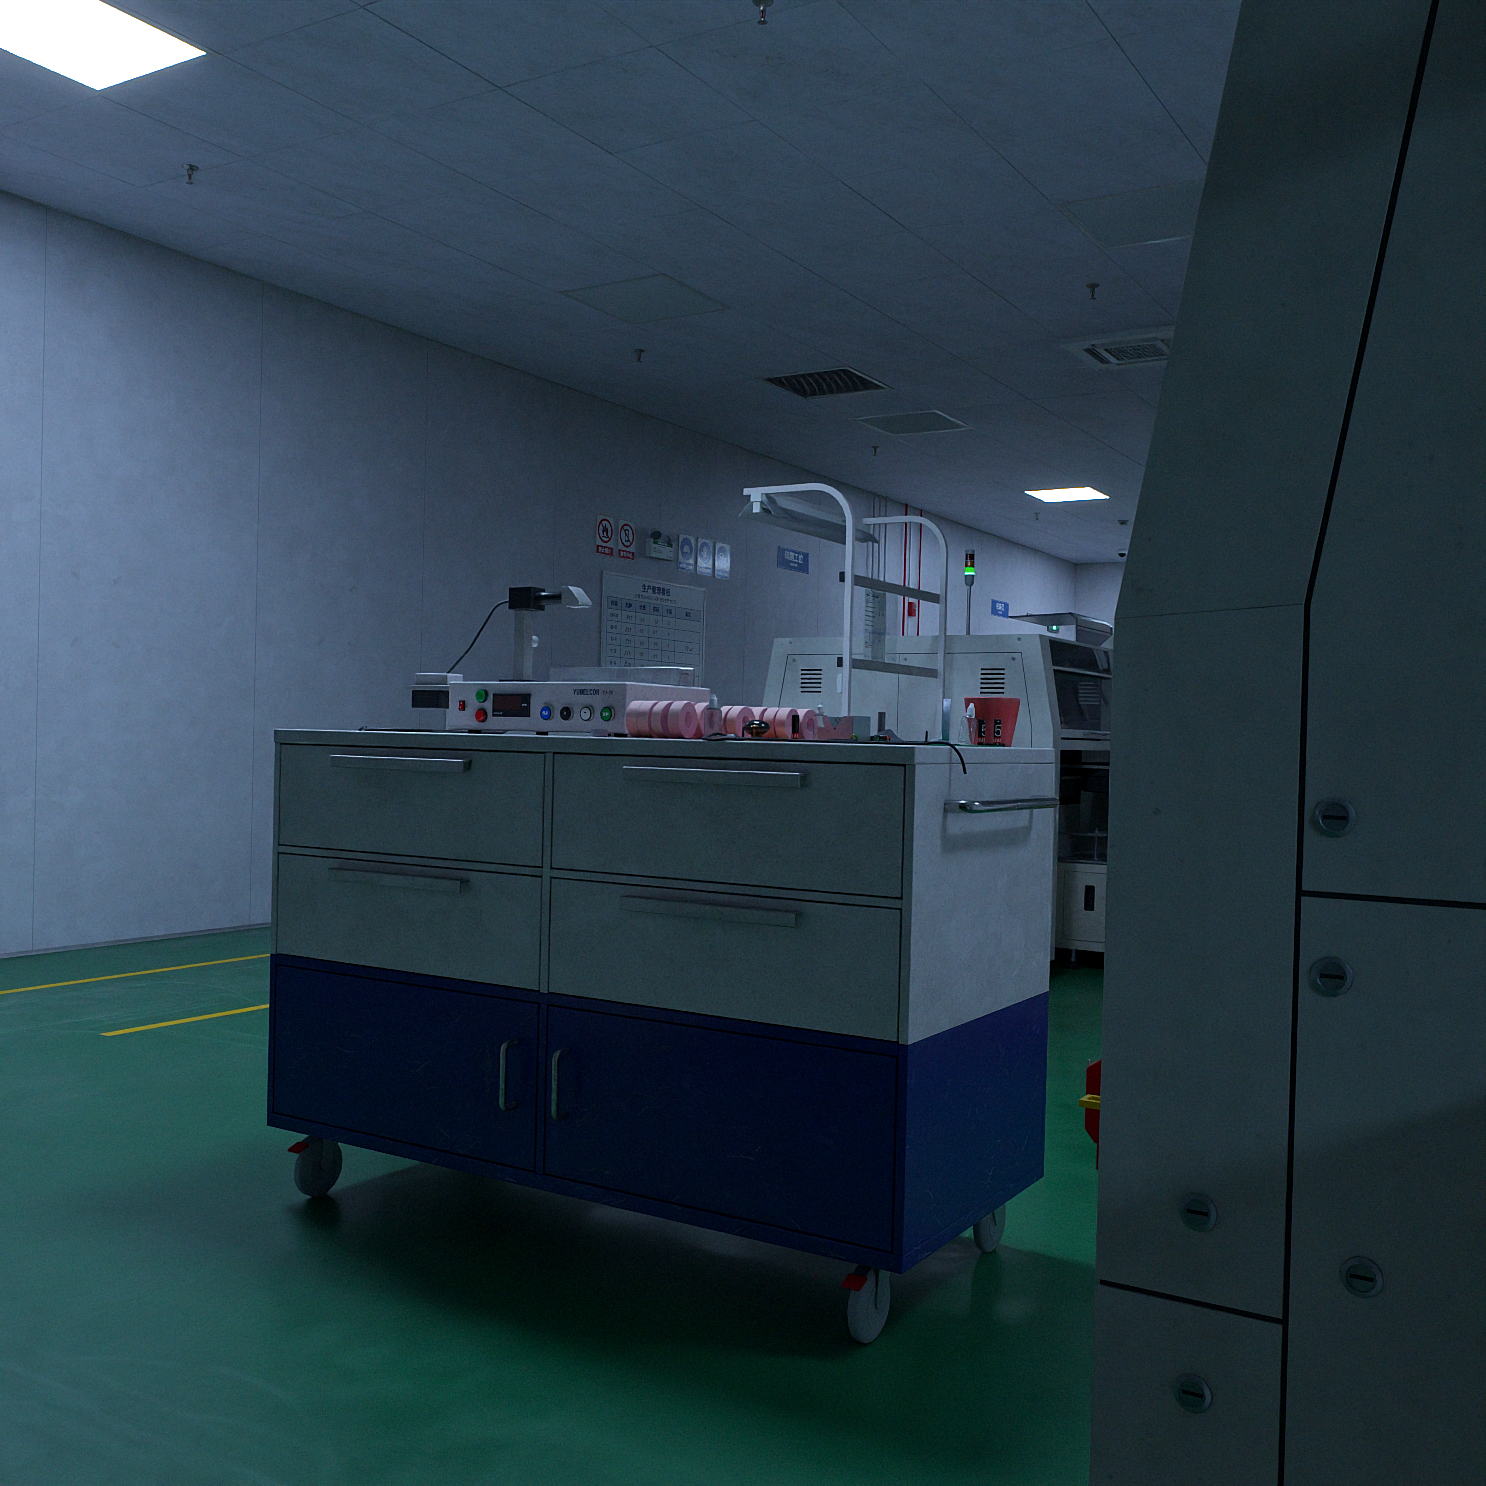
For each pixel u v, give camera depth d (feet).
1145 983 2.419
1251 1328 2.329
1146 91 16.056
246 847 23.784
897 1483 6.510
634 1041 8.614
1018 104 16.459
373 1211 10.003
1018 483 40.271
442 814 9.412
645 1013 8.574
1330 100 2.272
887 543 43.403
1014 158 17.981
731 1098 8.261
